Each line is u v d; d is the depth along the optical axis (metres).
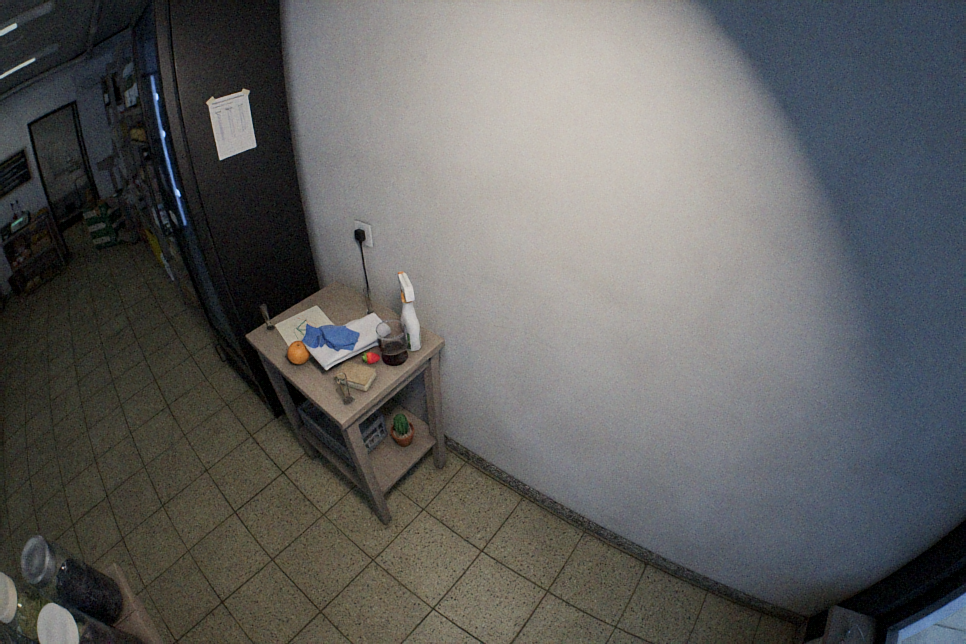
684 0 0.455
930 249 0.360
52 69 1.851
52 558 0.308
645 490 1.109
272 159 1.240
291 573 1.196
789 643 0.856
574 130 0.717
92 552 0.988
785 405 0.695
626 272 0.810
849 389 0.574
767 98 0.465
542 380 1.144
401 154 1.025
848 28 0.302
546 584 1.234
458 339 1.289
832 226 0.489
